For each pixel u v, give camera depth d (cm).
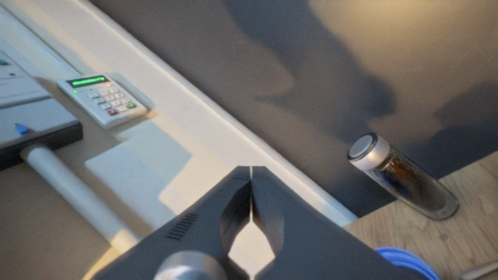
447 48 35.4
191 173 44.8
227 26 53.8
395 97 42.8
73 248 27.1
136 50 67.9
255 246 40.1
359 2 38.1
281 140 63.8
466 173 34.1
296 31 46.0
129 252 5.5
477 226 27.8
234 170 11.3
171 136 49.5
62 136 33.6
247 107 64.0
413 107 42.1
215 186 9.4
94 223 27.7
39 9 58.8
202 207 7.7
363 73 43.6
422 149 45.2
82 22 64.9
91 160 36.2
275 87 55.6
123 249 27.1
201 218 7.0
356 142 37.8
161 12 62.3
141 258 5.3
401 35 37.5
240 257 37.1
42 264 24.7
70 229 28.3
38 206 28.3
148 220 33.9
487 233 26.3
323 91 49.7
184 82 67.2
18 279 23.1
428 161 45.8
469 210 29.9
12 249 24.4
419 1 34.2
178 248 5.7
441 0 33.0
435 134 42.5
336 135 53.7
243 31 52.3
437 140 42.9
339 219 58.8
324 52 45.3
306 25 44.4
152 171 40.5
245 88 60.8
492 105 36.1
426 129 42.9
